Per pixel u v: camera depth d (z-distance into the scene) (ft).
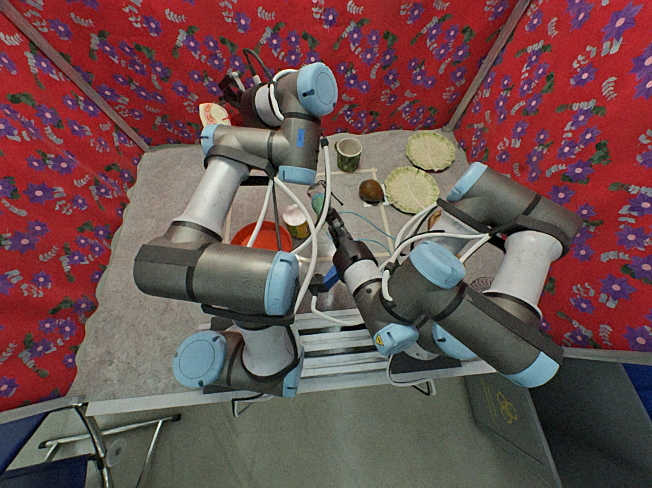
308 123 1.025
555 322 1.898
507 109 2.169
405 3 1.831
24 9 1.675
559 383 3.449
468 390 3.986
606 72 1.438
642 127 1.285
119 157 2.522
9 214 1.592
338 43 2.055
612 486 2.456
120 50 1.973
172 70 2.136
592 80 1.512
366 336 1.901
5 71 1.624
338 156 2.586
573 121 1.644
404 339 0.902
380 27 1.956
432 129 3.029
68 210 1.989
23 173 1.674
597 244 1.562
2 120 1.576
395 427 3.834
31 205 1.742
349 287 1.176
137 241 2.380
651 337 1.331
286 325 0.811
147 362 1.924
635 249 1.366
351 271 1.176
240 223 2.464
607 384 2.882
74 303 1.916
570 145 1.648
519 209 1.040
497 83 2.254
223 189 0.975
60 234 1.892
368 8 1.854
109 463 2.619
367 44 2.078
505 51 2.126
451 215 1.191
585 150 1.554
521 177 2.086
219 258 0.756
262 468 3.625
